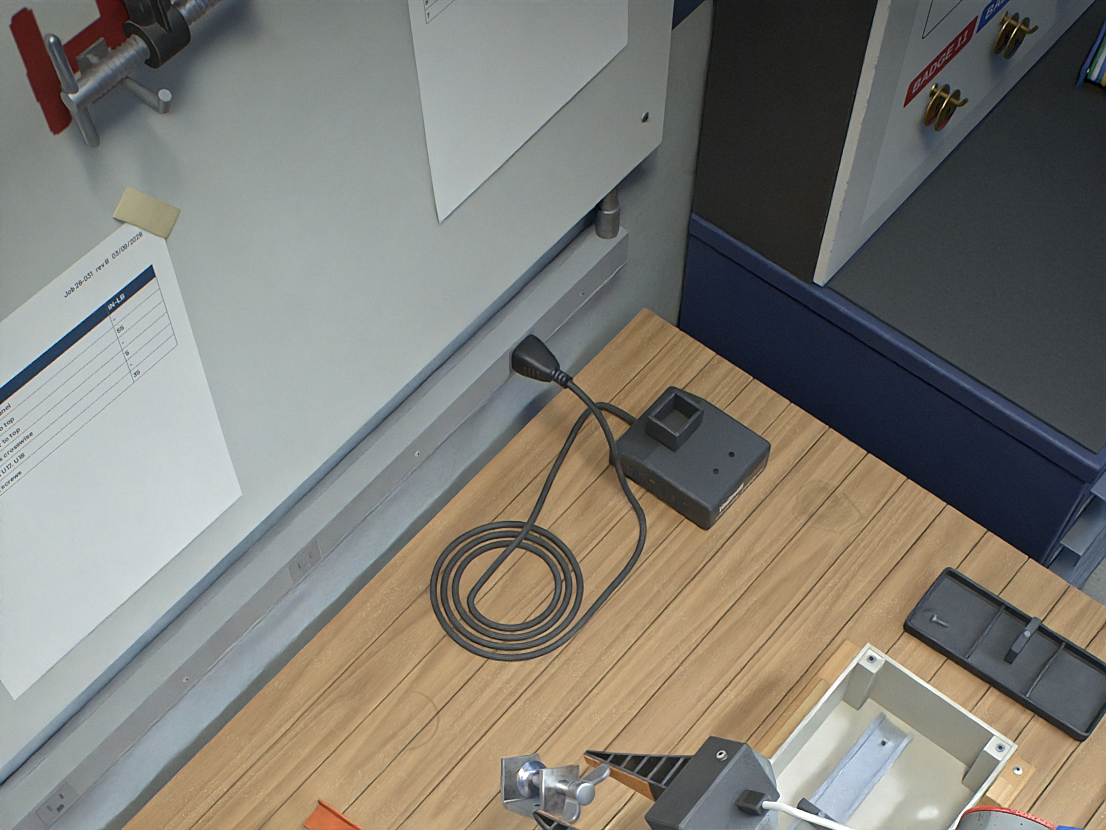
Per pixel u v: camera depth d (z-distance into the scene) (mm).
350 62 893
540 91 1076
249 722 1334
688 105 1370
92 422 900
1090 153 1510
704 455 1398
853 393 1524
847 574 1398
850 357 1486
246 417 1032
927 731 1307
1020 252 1460
